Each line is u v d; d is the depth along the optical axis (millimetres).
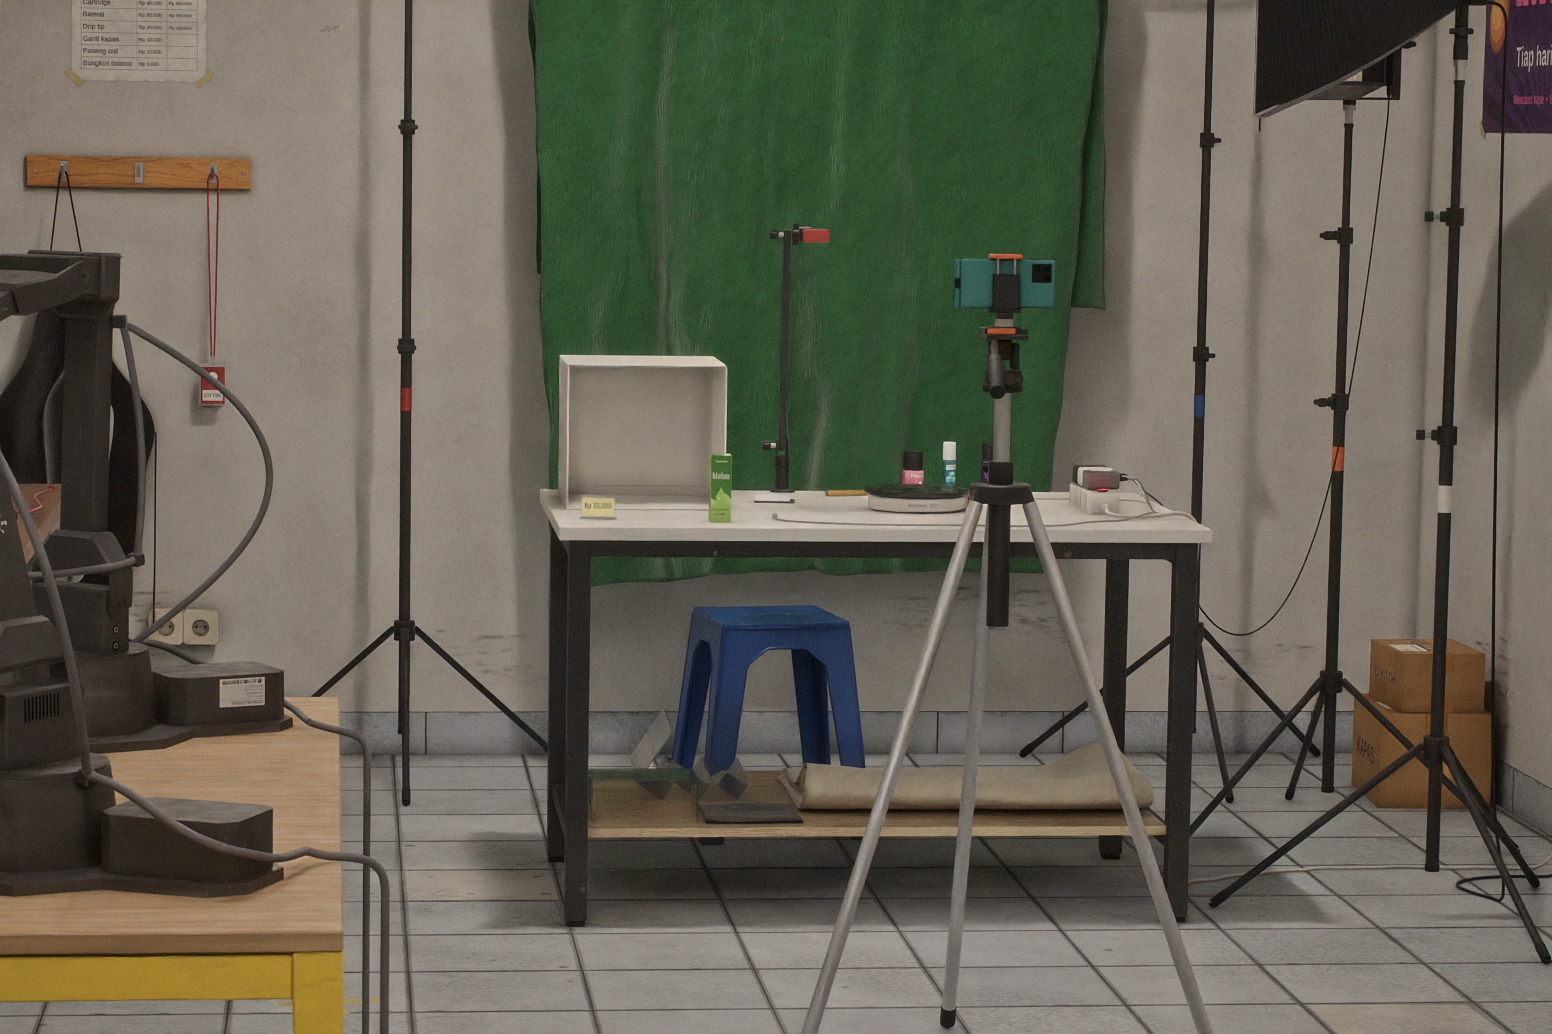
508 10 8684
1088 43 8536
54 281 3396
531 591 8829
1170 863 7083
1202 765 8865
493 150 8713
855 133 8480
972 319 8579
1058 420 8626
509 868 7507
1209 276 8929
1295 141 8919
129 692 3490
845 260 8490
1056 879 7488
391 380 8742
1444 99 8853
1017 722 8990
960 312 8568
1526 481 8224
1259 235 8932
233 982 2703
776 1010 6341
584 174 8429
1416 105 8942
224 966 2701
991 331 5691
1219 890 7407
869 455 8544
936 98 8528
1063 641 8982
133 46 8598
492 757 8810
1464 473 8680
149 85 8612
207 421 8705
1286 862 7702
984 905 7226
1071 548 7010
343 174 8681
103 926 2707
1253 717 9053
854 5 8449
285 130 8656
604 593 8849
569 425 7421
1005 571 5751
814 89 8486
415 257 8719
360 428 8746
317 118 8662
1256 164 8914
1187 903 7095
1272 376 8971
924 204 8562
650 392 7432
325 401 8730
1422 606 9013
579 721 6931
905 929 6998
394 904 7144
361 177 8686
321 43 8645
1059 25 8521
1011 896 7315
